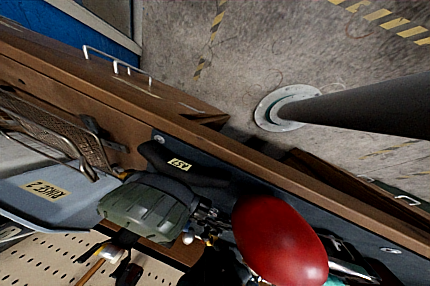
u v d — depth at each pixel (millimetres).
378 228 85
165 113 96
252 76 672
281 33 530
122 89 106
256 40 571
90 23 517
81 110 105
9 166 161
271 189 89
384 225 82
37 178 159
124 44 670
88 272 210
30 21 412
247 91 733
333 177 498
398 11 411
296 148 857
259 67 636
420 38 432
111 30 587
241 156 82
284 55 574
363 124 206
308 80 607
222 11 543
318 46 521
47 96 107
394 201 333
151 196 59
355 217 85
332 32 485
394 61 484
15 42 93
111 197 57
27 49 90
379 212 107
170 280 260
